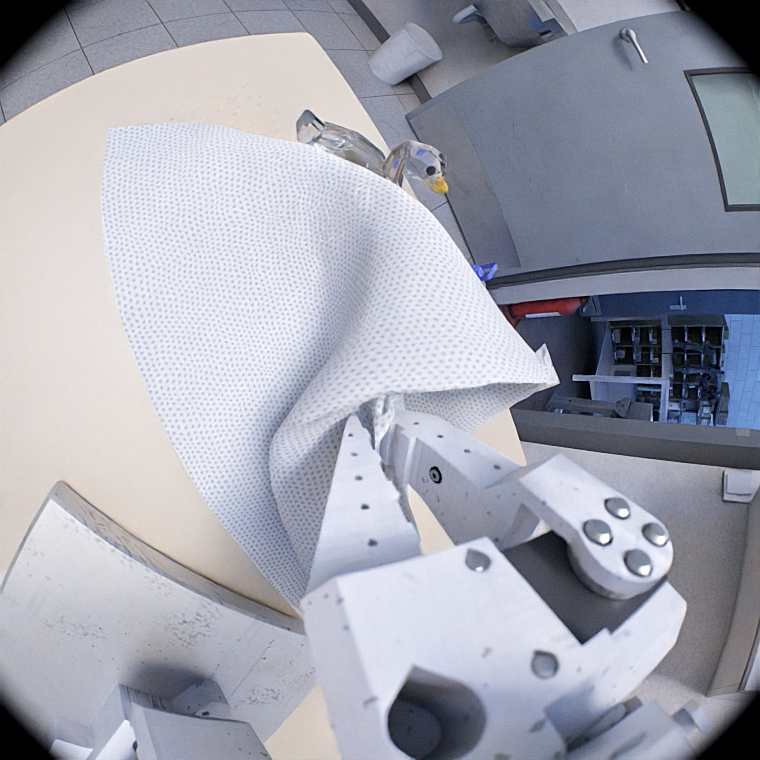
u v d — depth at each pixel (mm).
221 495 122
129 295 95
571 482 58
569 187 963
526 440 738
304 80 131
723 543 291
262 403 133
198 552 116
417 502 203
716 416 3211
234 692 102
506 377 87
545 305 1534
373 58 983
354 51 964
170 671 84
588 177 885
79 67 343
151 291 101
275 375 136
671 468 462
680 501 405
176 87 90
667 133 564
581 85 654
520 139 954
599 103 662
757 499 255
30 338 71
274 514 138
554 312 1523
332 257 128
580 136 798
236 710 101
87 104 65
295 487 114
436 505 88
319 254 129
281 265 130
